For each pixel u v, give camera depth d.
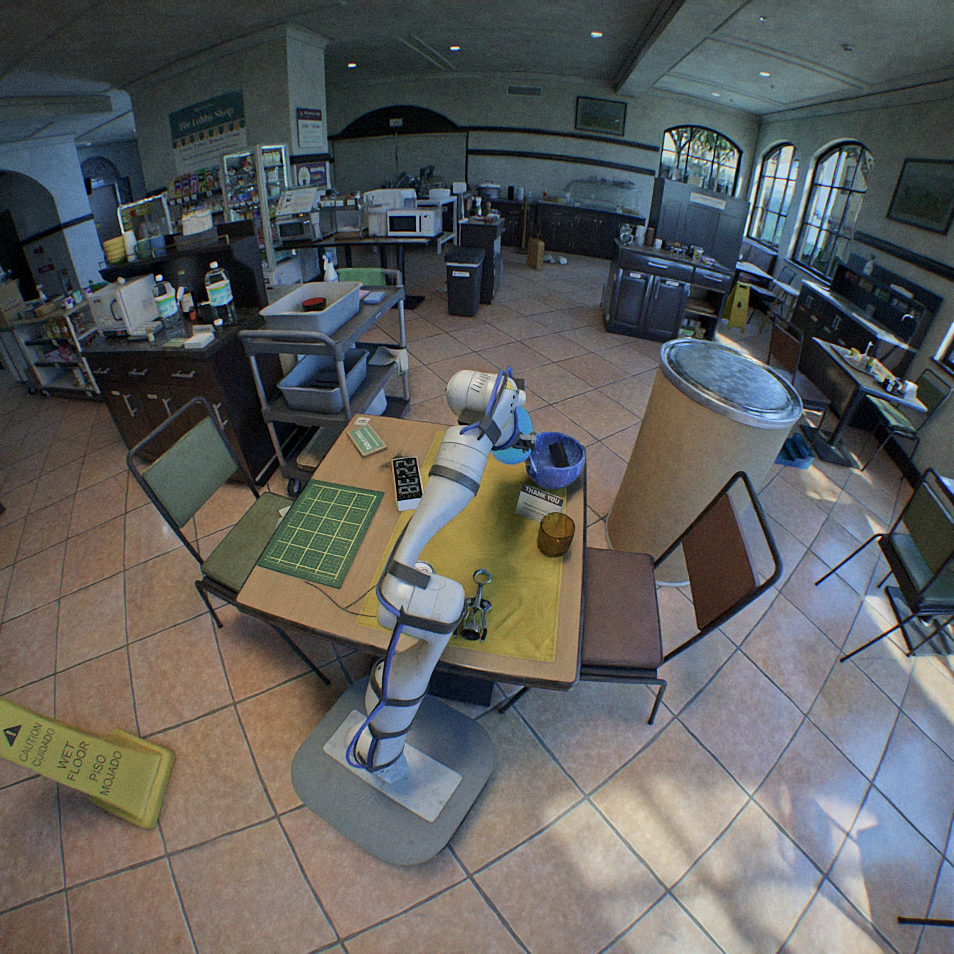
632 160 5.491
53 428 2.515
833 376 2.891
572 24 2.621
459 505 0.567
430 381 2.910
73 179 4.013
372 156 6.233
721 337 3.983
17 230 4.227
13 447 2.316
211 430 1.198
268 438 2.048
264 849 0.866
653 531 1.559
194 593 1.568
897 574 1.187
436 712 1.032
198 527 1.851
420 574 0.521
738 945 0.605
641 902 0.766
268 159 3.181
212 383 1.591
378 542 0.950
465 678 1.370
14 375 3.238
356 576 0.878
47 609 1.356
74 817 0.762
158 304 1.462
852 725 1.074
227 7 1.800
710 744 1.146
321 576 0.868
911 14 0.916
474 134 5.742
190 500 1.131
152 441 1.974
